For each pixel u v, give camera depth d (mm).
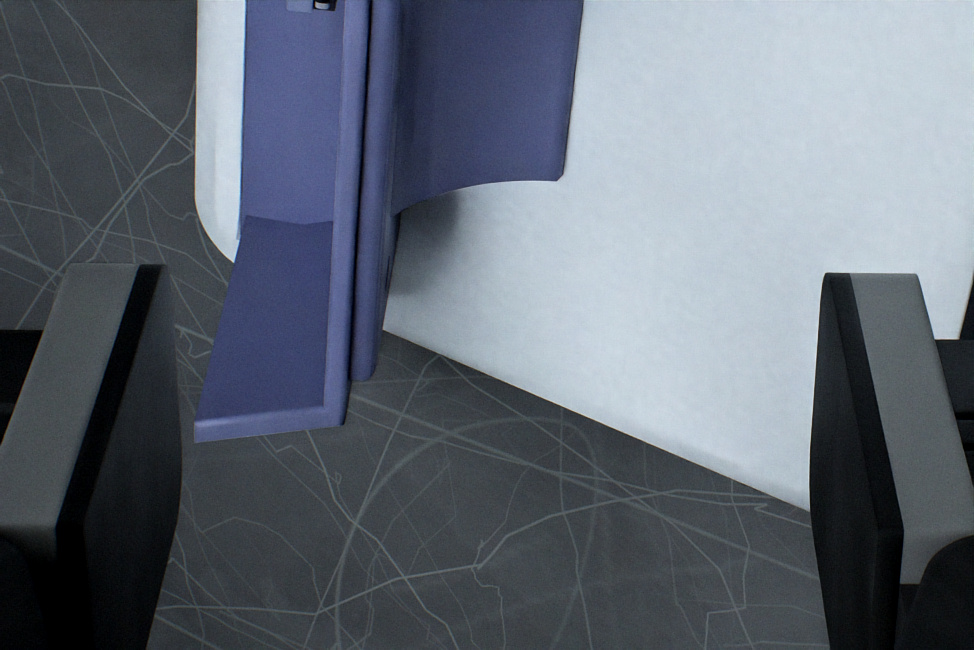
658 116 266
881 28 248
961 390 180
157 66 322
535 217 281
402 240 292
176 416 191
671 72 262
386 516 346
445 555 344
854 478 169
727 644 329
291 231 298
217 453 355
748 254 270
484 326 293
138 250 341
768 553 317
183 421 355
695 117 264
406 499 342
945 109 250
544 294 286
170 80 322
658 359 283
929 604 148
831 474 183
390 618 356
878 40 249
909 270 262
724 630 328
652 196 272
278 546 359
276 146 294
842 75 253
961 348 185
